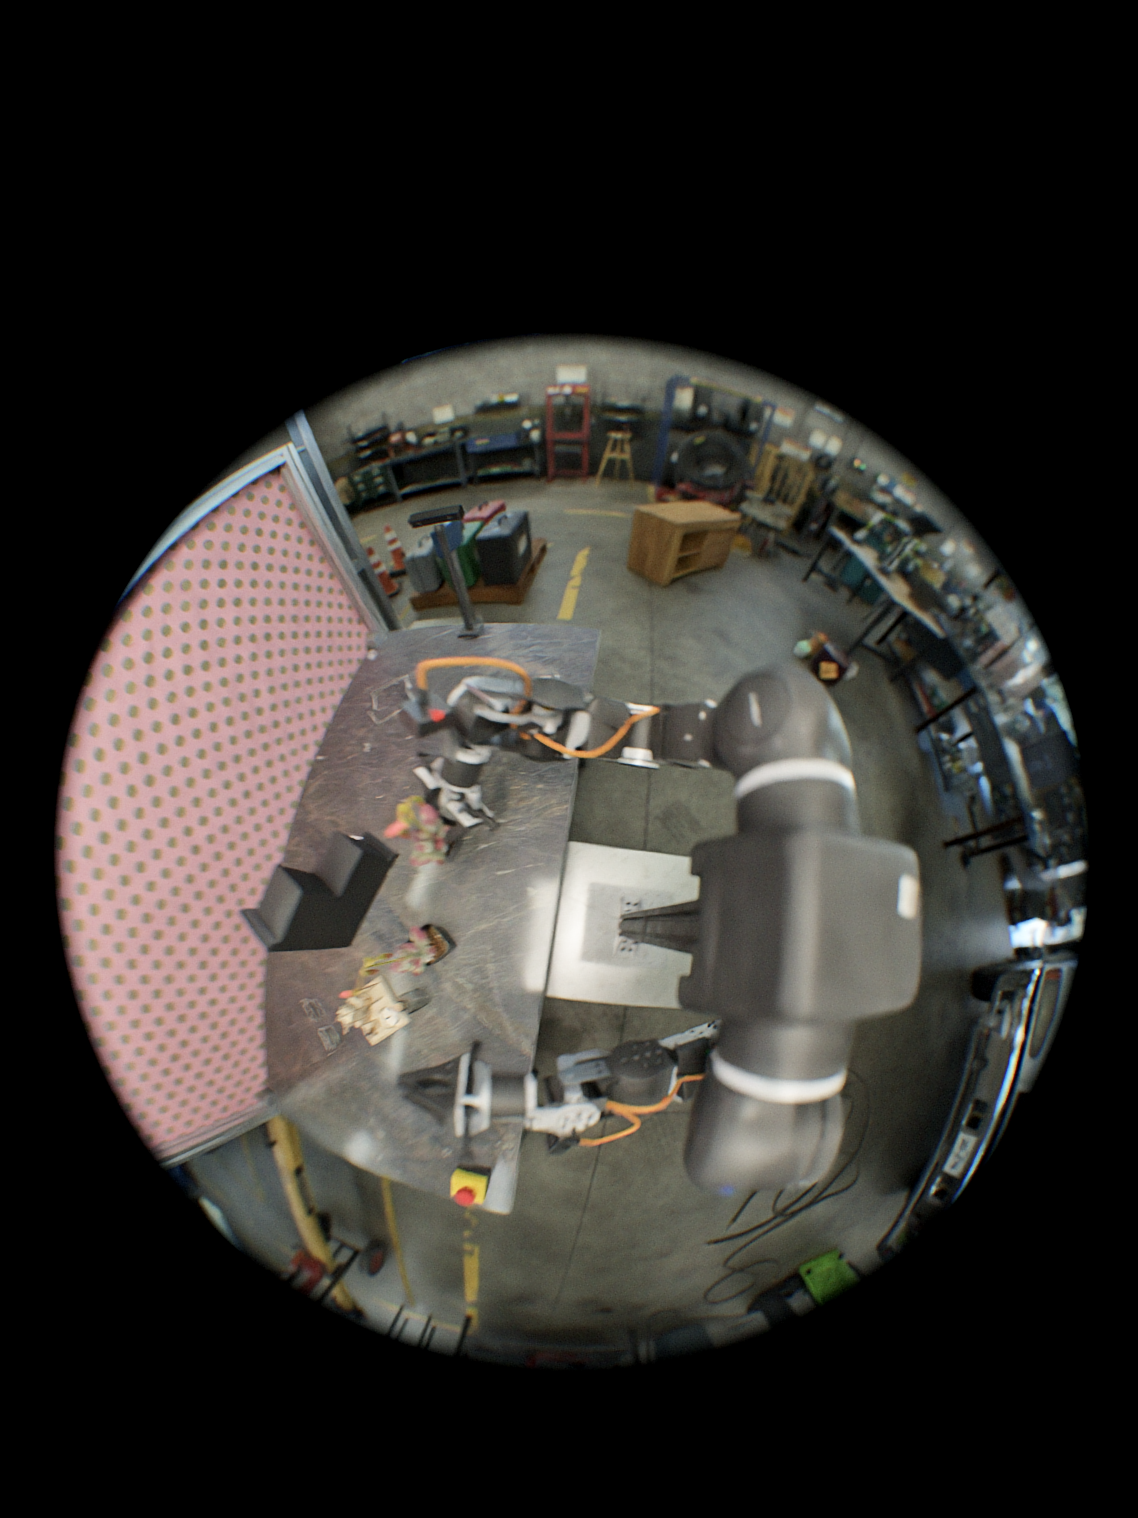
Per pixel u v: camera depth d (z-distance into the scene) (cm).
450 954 54.9
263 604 33.2
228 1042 36.6
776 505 174.7
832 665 148.9
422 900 57.2
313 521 30.7
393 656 72.7
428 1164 43.4
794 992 11.0
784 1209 86.1
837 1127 10.2
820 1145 10.1
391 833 26.8
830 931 11.2
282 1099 44.1
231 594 24.4
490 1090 26.2
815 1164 9.5
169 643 16.4
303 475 18.7
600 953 83.6
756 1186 10.6
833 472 138.5
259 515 18.4
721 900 19.9
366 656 73.4
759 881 15.4
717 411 109.1
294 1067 47.0
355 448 159.0
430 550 140.2
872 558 123.9
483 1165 44.1
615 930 85.1
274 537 25.5
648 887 88.8
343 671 66.9
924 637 128.0
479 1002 52.9
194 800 32.1
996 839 136.1
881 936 11.1
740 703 20.5
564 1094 27.2
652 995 81.8
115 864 14.9
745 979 14.9
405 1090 24.2
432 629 74.9
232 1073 34.9
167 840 26.5
